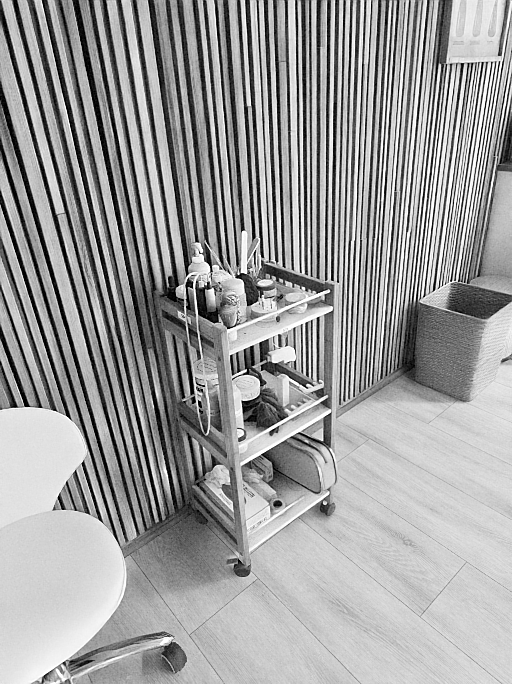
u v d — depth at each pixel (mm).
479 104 2000
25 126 946
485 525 1530
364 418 2054
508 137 2269
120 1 985
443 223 2130
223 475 1499
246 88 1249
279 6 1229
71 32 944
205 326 1061
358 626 1272
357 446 1899
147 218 1181
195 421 1304
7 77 901
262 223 1432
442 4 1661
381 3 1458
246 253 1314
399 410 2088
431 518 1568
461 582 1364
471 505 1605
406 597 1335
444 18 1664
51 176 1010
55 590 912
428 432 1947
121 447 1362
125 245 1180
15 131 938
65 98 994
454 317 1978
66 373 1209
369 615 1296
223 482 1493
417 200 1937
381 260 1912
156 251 1228
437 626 1259
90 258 1139
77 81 986
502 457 1795
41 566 963
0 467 1067
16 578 944
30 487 1109
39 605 888
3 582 938
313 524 1576
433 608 1302
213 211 1302
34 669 815
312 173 1506
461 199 2171
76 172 1041
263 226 1438
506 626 1248
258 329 1135
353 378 2065
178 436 1454
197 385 1327
